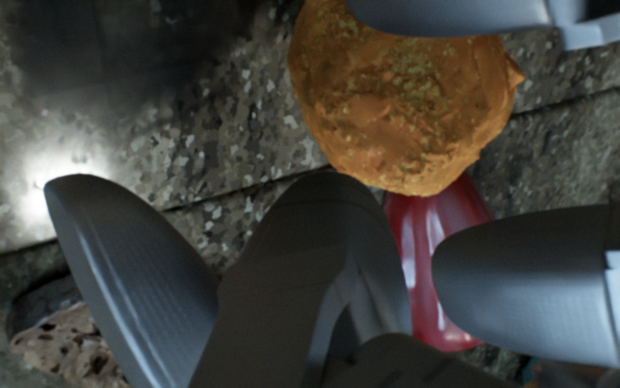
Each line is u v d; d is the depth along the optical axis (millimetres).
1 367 320
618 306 119
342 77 222
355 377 65
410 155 222
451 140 221
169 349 99
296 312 76
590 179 399
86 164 270
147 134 272
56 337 298
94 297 100
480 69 223
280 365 70
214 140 286
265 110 286
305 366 68
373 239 93
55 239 291
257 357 72
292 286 80
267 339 74
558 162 378
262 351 72
